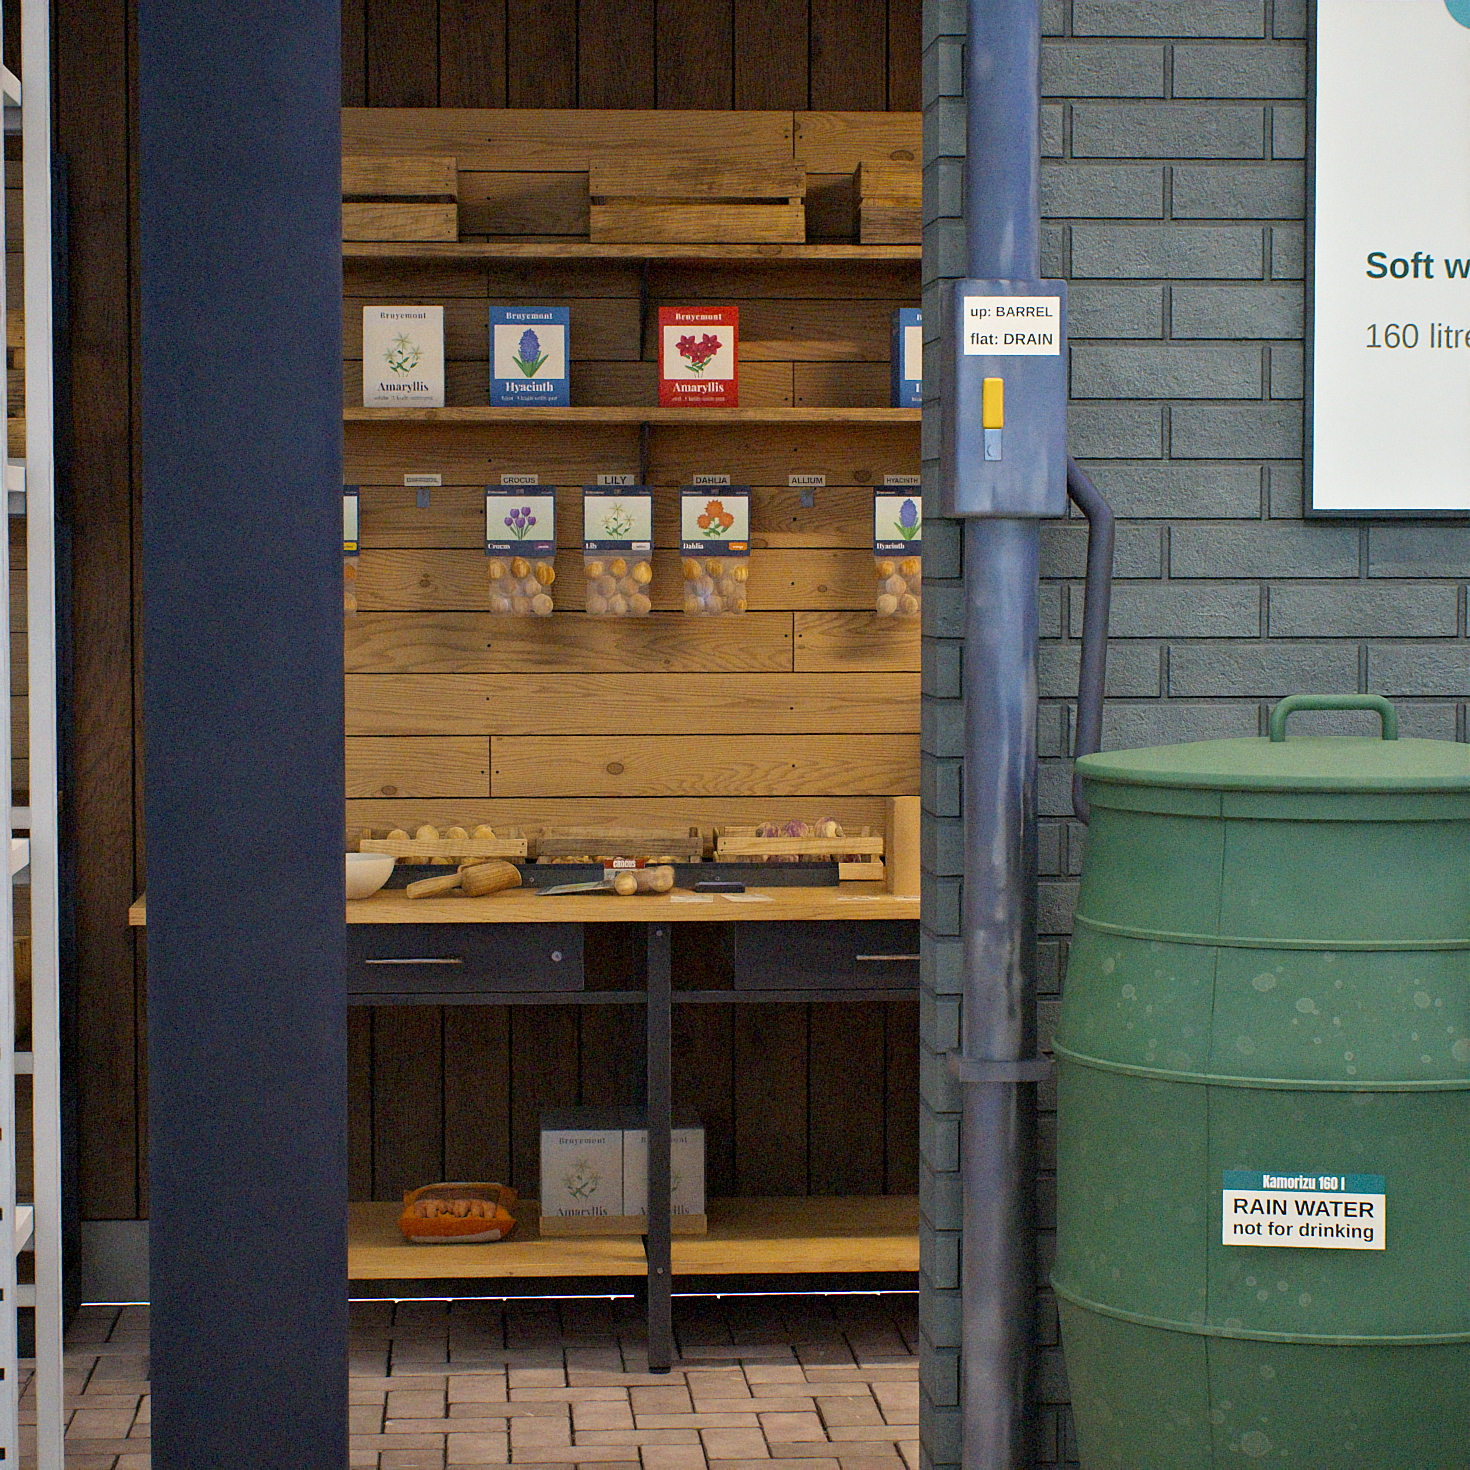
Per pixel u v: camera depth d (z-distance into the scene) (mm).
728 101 7093
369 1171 7158
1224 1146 3493
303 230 2632
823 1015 7206
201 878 2652
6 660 3396
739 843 6848
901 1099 7226
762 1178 7216
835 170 7095
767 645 7136
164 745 2645
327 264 2642
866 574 7141
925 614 4116
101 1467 5876
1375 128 3999
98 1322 6964
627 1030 7181
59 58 6998
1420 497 4025
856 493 7132
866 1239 6730
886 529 7037
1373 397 4015
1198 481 4021
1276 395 4022
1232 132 4002
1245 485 4025
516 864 6738
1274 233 4012
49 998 3787
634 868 6750
